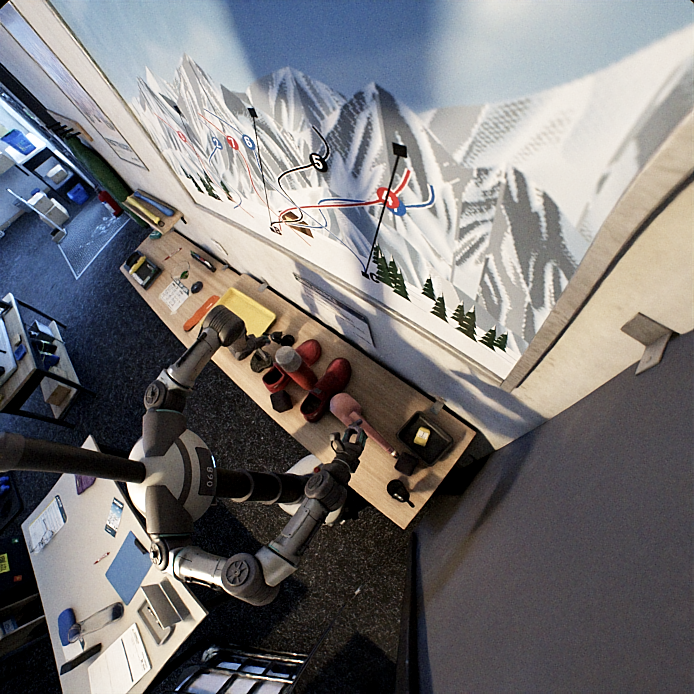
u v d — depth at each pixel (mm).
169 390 724
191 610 1190
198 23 327
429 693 237
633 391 278
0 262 4657
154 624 1184
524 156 237
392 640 389
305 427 1157
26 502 2459
